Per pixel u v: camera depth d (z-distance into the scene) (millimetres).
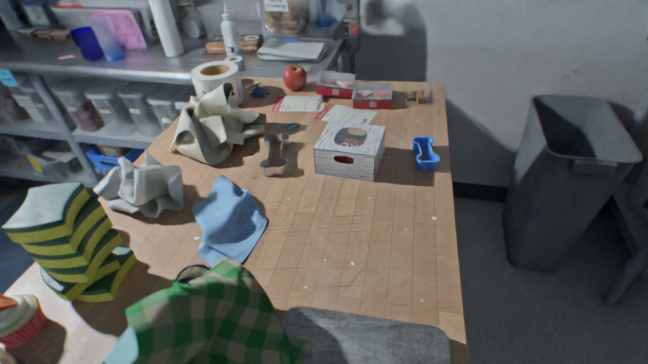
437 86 1066
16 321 512
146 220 712
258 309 466
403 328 497
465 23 1528
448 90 1719
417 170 781
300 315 520
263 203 730
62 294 534
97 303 577
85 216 532
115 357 330
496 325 1503
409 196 721
